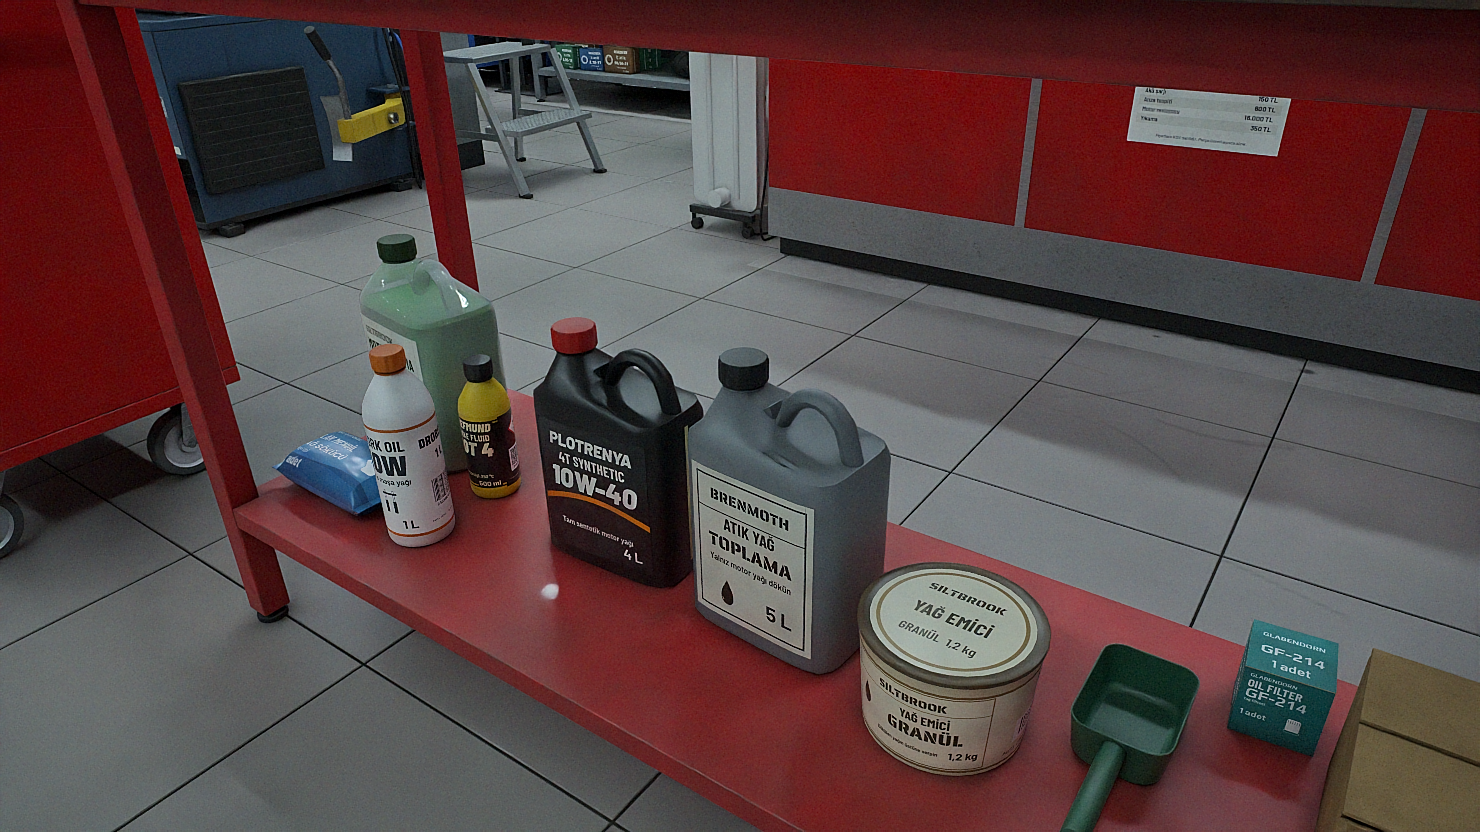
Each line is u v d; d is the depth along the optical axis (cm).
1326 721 91.8
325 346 226.4
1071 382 202.8
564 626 105.8
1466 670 125.6
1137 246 219.3
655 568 109.9
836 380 205.5
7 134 135.2
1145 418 188.2
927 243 249.6
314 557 118.5
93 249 147.8
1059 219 227.3
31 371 145.2
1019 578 112.0
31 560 152.4
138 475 175.2
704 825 106.3
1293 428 183.6
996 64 47.8
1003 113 225.2
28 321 143.2
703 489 97.7
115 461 179.9
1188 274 215.2
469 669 128.8
